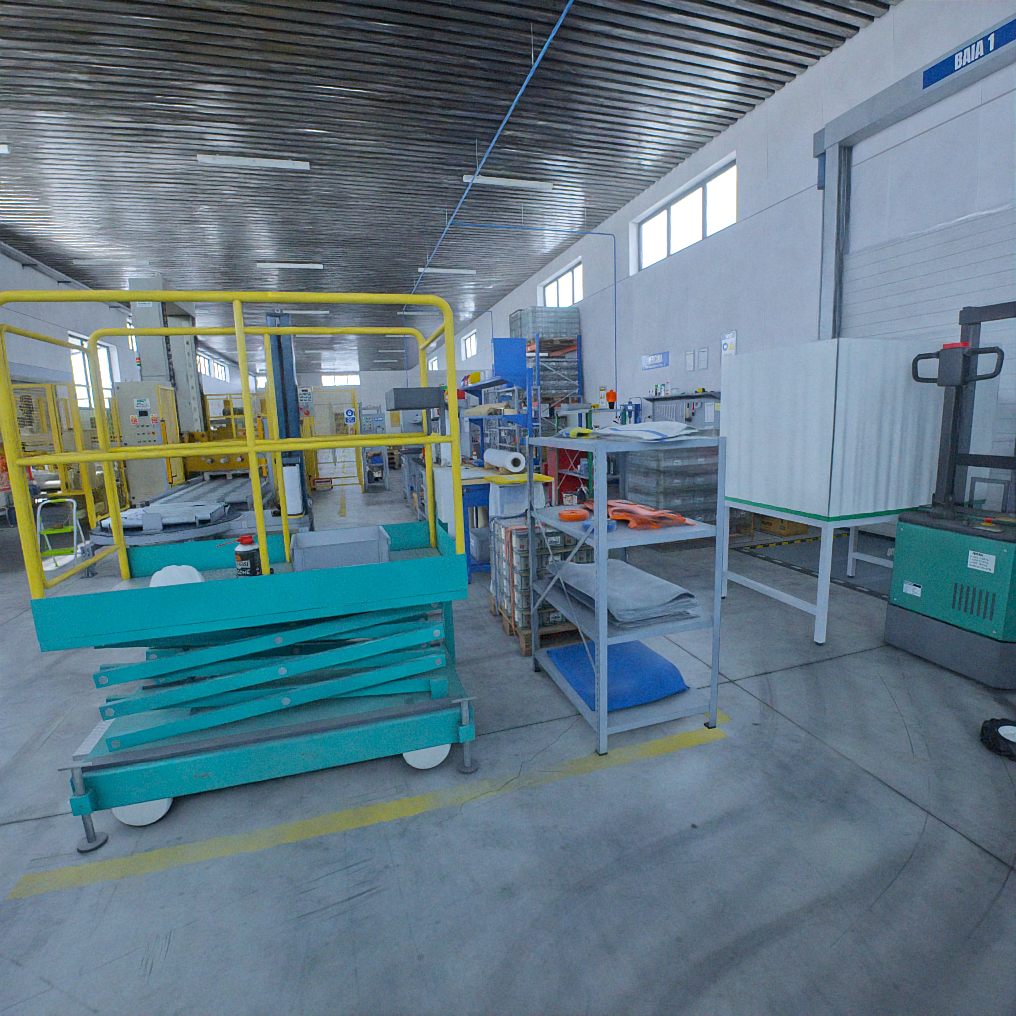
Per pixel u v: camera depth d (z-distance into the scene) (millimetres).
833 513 2999
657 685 2420
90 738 2048
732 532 6149
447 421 5783
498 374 4520
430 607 2159
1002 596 2472
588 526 2234
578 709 2415
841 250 5836
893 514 3163
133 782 1837
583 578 2552
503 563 3481
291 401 5848
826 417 2953
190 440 10603
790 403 3198
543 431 13538
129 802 1842
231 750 1930
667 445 2100
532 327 12183
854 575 4428
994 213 4389
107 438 2265
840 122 5488
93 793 1787
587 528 2239
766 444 3418
